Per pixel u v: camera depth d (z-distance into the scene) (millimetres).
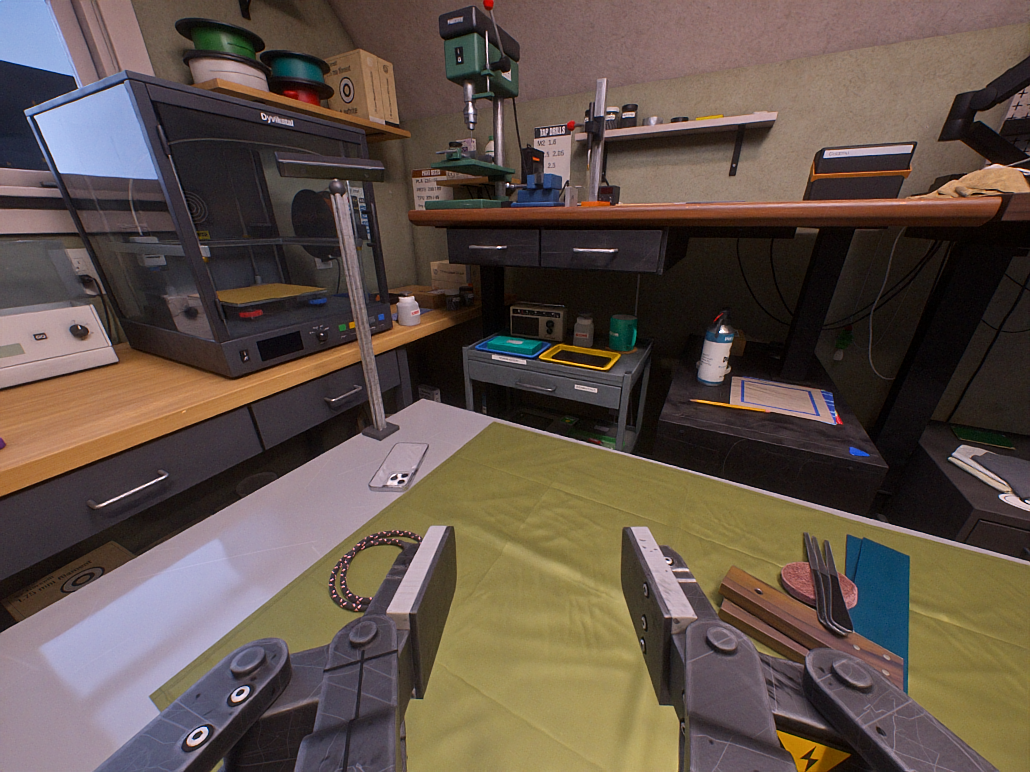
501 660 412
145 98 590
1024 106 926
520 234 899
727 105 1195
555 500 649
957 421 1219
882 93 1038
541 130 1471
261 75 1055
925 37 969
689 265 1409
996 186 652
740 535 575
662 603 80
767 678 67
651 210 740
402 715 74
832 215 622
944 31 949
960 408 1204
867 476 675
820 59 1068
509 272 1765
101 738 352
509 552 547
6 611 949
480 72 922
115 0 914
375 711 58
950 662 409
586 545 559
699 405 879
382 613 84
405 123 1731
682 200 1344
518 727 358
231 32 983
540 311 1212
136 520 1148
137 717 367
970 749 51
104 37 919
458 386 2186
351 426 1818
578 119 1402
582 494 663
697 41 1126
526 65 1342
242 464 1396
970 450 866
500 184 1160
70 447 554
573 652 420
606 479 702
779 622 419
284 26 1256
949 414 1222
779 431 769
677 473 718
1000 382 1140
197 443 705
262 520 609
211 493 1321
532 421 1393
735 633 71
